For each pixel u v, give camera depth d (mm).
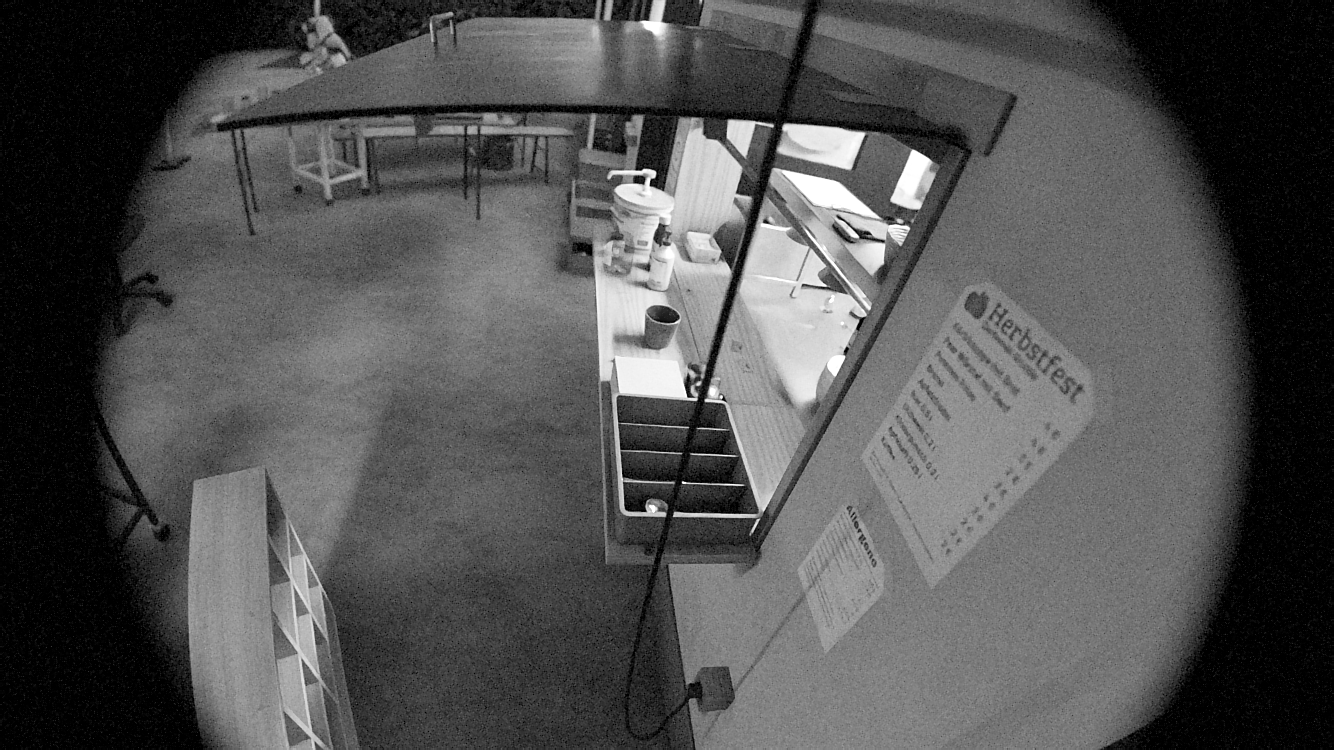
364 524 1864
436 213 3999
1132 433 359
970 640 499
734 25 1378
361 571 1724
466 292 3212
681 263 1965
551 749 1448
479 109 453
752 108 508
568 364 2876
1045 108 442
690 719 1360
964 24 543
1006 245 493
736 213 2076
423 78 560
